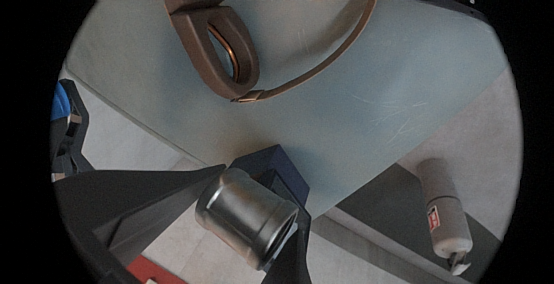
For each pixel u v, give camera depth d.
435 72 0.191
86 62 0.343
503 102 0.961
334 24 0.196
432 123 0.223
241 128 0.319
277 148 0.306
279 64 0.239
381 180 1.568
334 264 1.768
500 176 1.216
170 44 0.266
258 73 0.235
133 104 0.370
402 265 2.085
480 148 1.166
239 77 0.230
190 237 1.408
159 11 0.240
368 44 0.197
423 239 1.841
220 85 0.183
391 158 0.268
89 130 0.653
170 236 1.351
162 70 0.298
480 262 1.811
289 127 0.289
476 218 1.496
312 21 0.200
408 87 0.209
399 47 0.190
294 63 0.233
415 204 1.606
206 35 0.165
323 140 0.285
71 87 0.169
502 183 1.238
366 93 0.228
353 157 0.286
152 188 0.069
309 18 0.200
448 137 1.202
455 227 0.921
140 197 0.063
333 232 1.978
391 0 0.168
